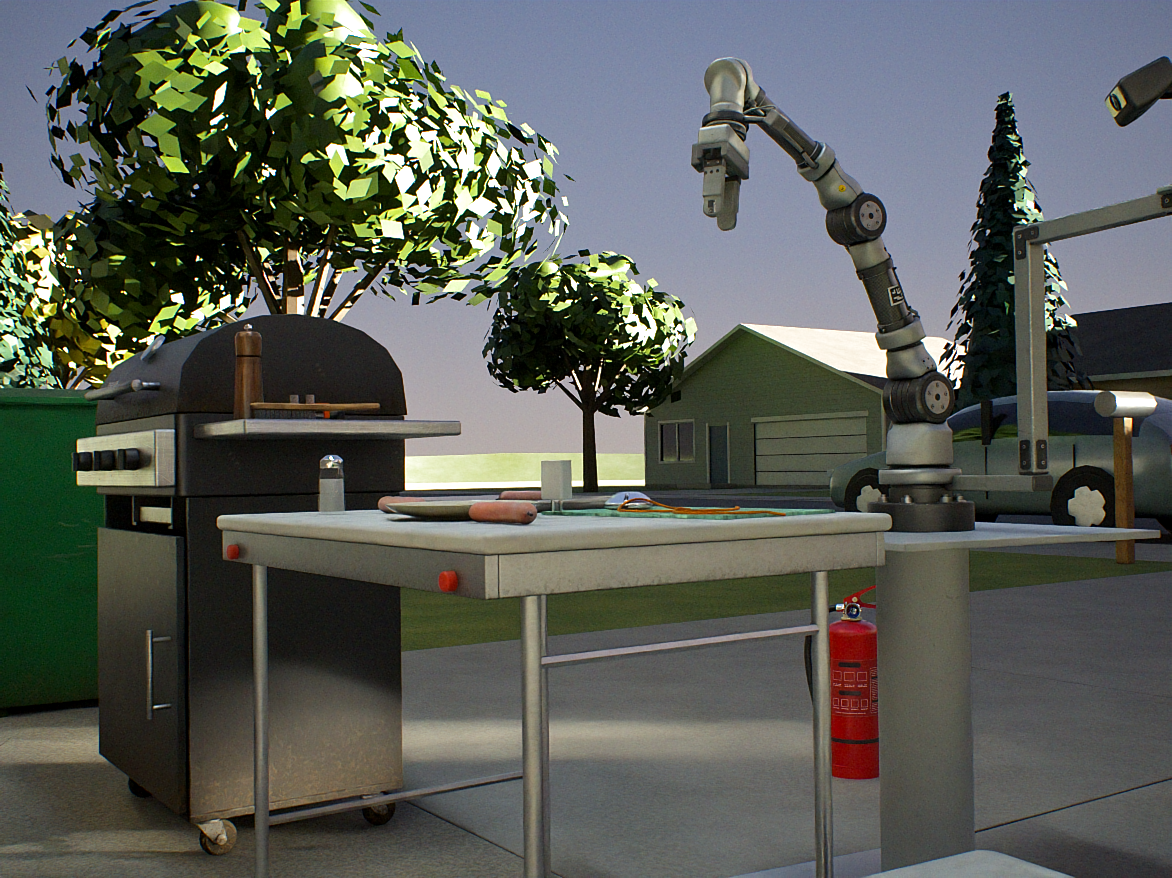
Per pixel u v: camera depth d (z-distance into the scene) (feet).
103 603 9.273
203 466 7.782
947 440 6.577
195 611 7.730
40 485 12.665
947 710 6.435
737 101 6.055
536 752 4.268
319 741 8.164
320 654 8.184
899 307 6.549
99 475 8.798
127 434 8.166
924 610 6.446
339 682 8.253
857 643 9.678
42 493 12.677
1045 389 6.093
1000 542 5.827
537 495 6.398
